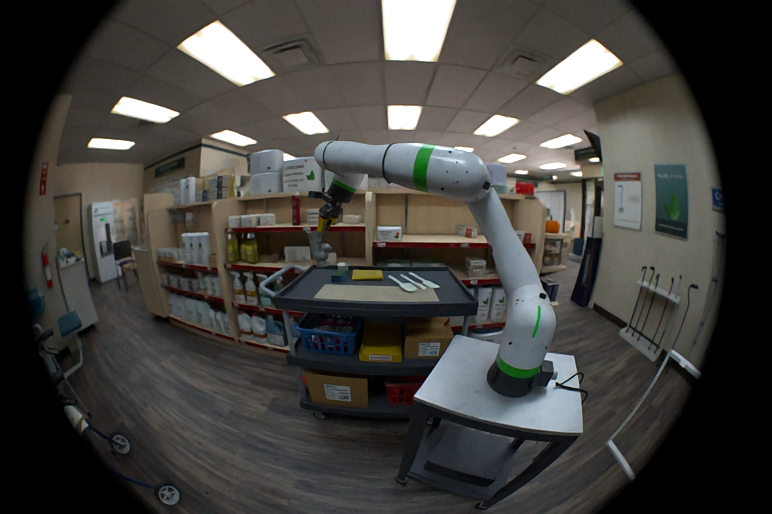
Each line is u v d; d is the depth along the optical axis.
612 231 1.588
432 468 0.521
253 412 0.968
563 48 0.874
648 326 0.801
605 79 0.889
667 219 0.654
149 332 1.402
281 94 2.404
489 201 0.569
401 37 1.395
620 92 0.881
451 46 1.444
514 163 6.327
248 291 1.525
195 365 1.231
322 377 0.918
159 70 0.942
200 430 0.671
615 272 1.511
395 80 2.249
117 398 0.440
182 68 1.133
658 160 0.656
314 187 1.638
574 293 2.191
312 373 0.922
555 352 1.362
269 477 0.539
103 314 1.232
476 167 0.414
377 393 1.065
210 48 1.054
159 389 0.809
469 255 1.710
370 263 1.337
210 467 0.451
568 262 4.107
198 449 0.529
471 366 0.544
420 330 0.959
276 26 1.084
